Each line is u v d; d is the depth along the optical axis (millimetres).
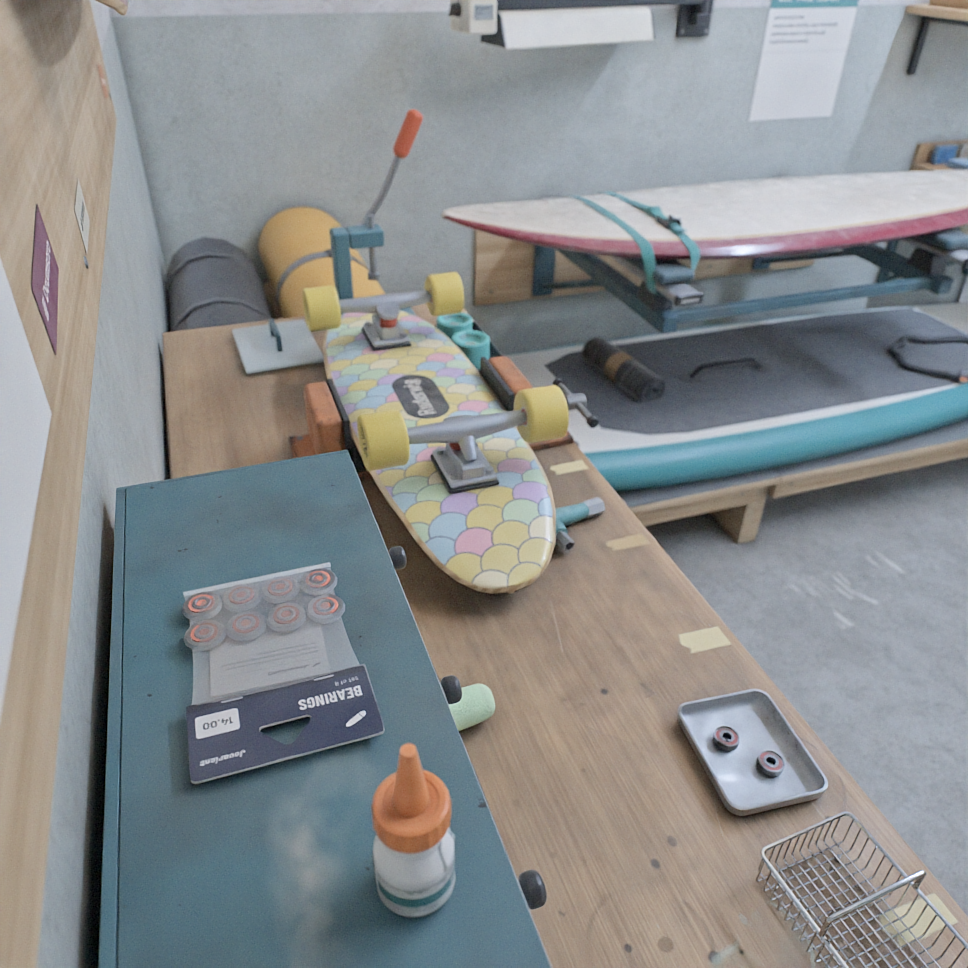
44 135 515
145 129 1947
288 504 553
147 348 1150
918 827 1637
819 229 1909
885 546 2378
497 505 876
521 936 320
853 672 1975
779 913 590
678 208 1992
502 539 850
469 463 881
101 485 568
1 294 322
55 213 502
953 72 2599
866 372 2408
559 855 624
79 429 449
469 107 2166
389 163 2177
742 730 720
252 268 1997
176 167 2014
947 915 590
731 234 1862
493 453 953
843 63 2453
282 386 1241
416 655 441
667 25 2220
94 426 584
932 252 2060
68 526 377
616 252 1781
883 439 2254
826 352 2518
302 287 1731
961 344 2570
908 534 2426
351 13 1957
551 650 800
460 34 2061
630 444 2058
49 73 588
